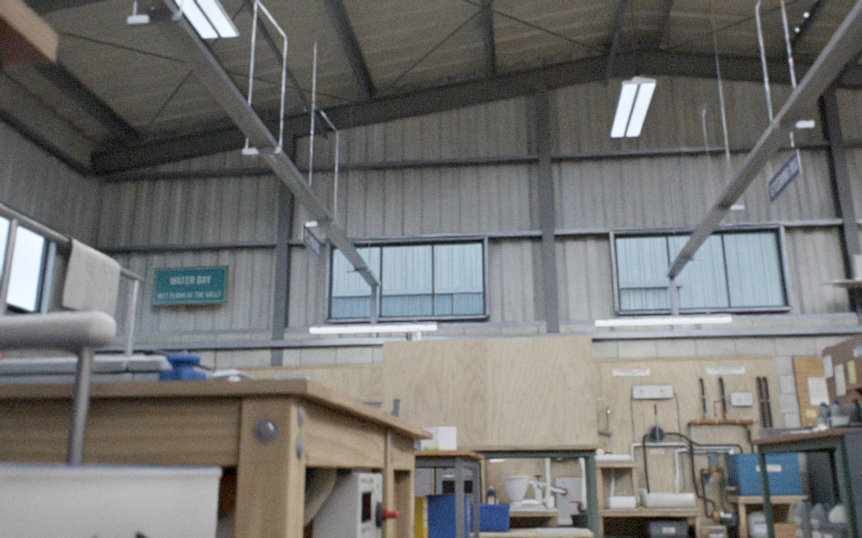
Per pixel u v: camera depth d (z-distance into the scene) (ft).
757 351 29.670
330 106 35.105
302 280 33.014
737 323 30.028
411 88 34.849
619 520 28.215
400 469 7.402
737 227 31.167
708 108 33.252
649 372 29.652
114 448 3.349
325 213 22.926
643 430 29.105
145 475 2.254
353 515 4.693
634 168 32.863
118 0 26.375
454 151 33.903
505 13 30.760
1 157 28.911
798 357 29.362
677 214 32.139
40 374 3.733
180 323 32.951
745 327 29.957
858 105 32.518
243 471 3.234
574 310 31.406
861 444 13.003
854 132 32.318
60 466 1.919
